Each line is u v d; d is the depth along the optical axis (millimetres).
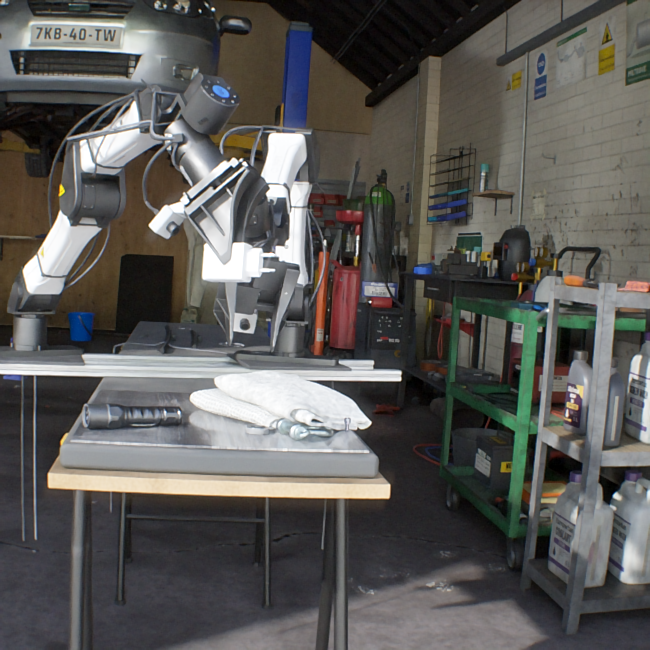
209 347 2081
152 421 1101
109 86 4768
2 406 4934
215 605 2363
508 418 2808
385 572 2720
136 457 1002
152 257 9803
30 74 4826
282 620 2295
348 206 7720
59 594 2323
